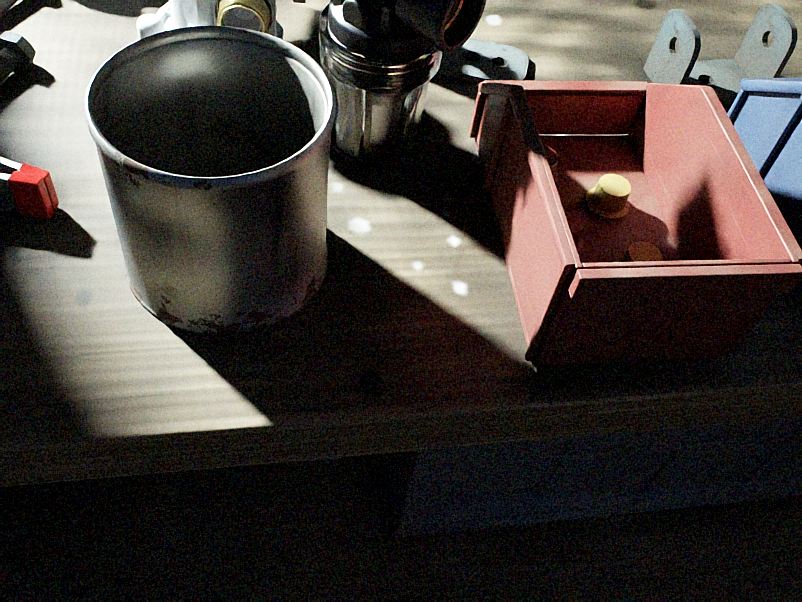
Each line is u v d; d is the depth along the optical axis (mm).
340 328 390
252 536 911
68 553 881
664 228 445
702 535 962
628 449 818
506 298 410
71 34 506
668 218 444
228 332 379
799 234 438
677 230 435
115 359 368
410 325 394
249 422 355
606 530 955
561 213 343
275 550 904
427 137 479
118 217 346
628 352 381
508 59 526
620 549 942
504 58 526
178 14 459
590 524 957
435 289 409
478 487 845
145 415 352
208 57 369
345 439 373
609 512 949
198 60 369
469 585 900
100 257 402
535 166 360
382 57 396
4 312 377
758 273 333
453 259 423
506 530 943
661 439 814
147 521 910
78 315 380
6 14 512
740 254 377
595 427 400
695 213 416
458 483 829
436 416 368
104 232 412
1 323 374
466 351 388
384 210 439
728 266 334
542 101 463
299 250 363
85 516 907
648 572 928
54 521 901
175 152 402
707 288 336
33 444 340
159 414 353
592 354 379
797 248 344
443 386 375
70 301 385
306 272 381
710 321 368
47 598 851
